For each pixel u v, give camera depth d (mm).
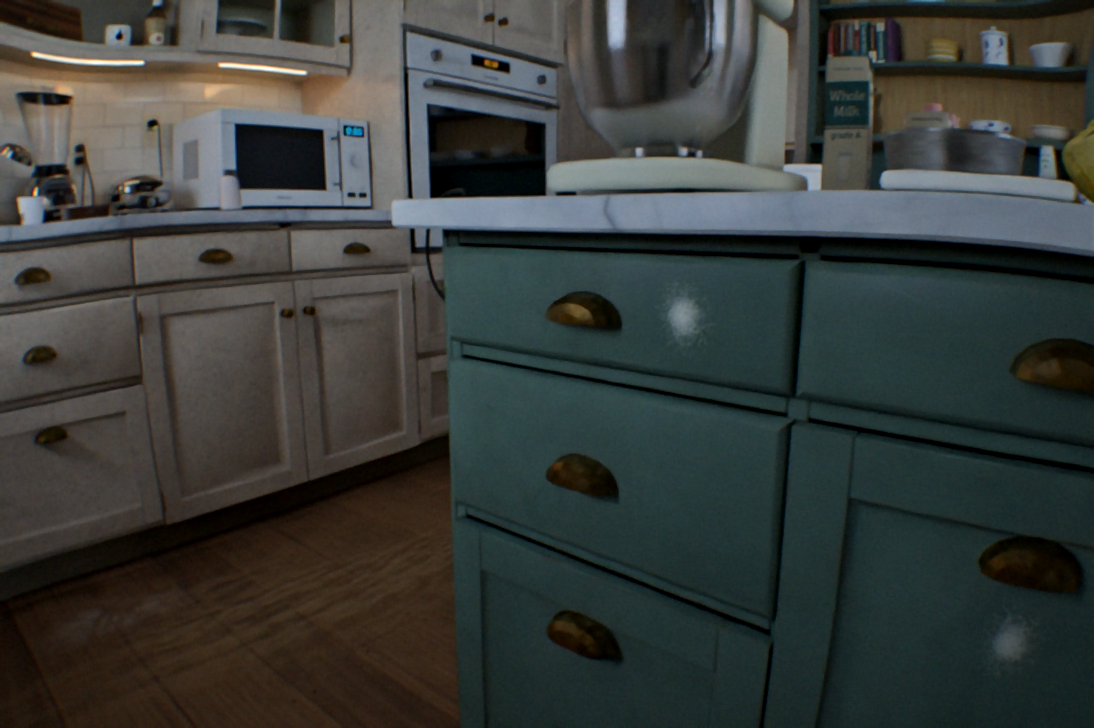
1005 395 492
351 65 2311
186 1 1895
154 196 1904
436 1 2212
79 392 1532
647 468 711
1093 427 448
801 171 1381
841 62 996
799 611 628
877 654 586
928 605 552
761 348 612
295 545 1881
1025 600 495
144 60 1753
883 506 570
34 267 1378
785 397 626
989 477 508
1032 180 492
